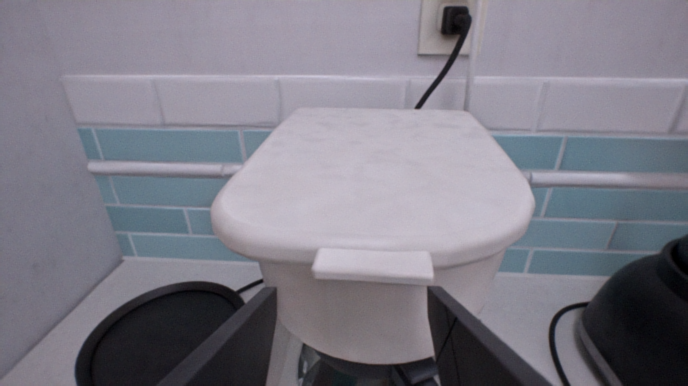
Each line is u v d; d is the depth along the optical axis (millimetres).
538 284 497
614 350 335
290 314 181
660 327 293
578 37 374
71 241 458
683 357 274
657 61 379
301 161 207
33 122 400
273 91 417
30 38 392
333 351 176
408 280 121
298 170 194
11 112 374
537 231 478
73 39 414
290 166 200
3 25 362
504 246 144
